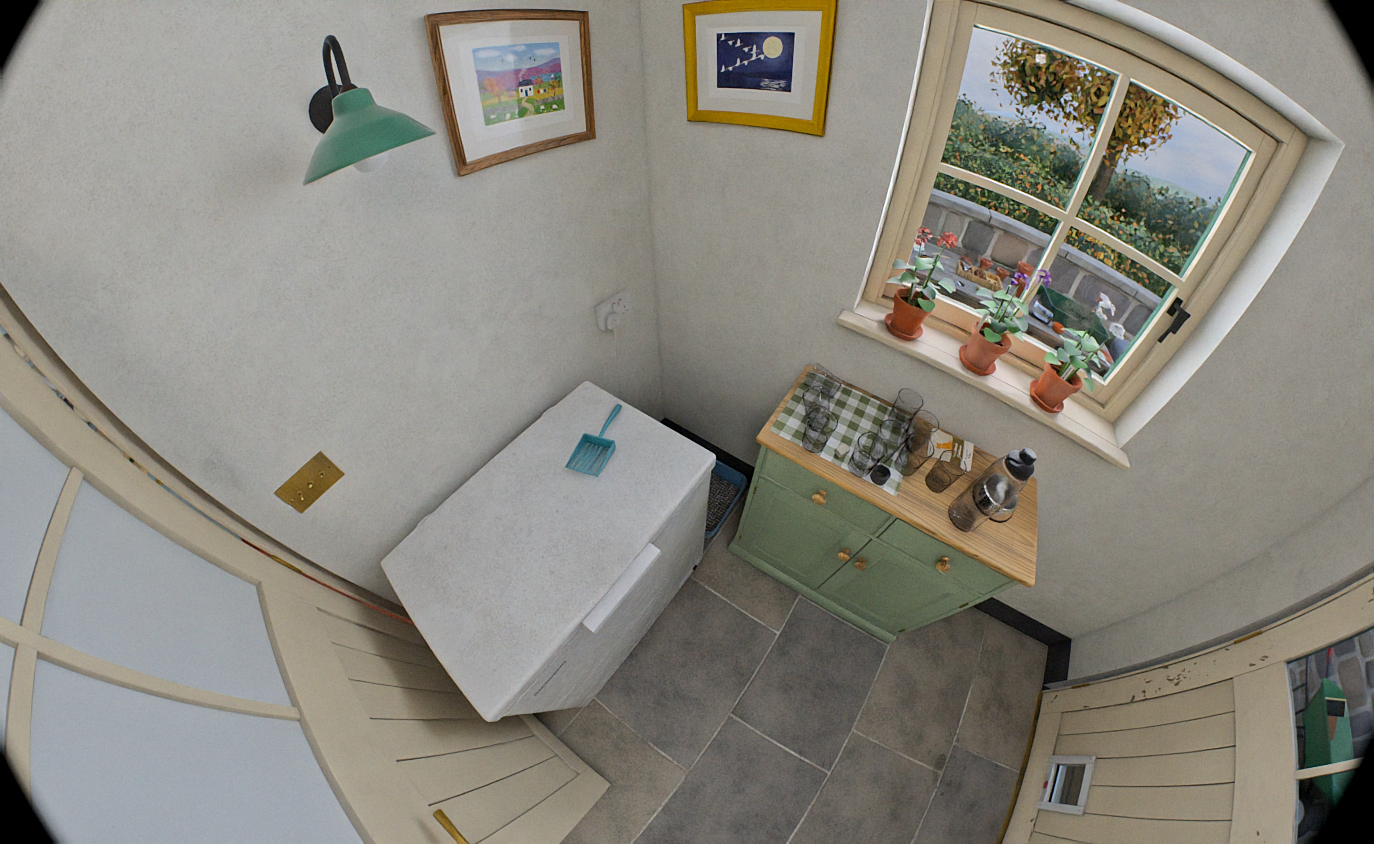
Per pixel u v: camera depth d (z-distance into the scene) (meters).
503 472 0.922
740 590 1.489
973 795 0.771
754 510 1.262
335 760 0.276
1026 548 0.688
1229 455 0.349
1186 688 0.358
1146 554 0.622
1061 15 0.273
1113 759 0.458
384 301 0.597
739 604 1.446
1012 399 0.724
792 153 0.769
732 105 0.755
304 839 0.139
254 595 0.395
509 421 1.056
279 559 0.524
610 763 1.008
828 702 1.142
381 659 0.640
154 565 0.201
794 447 0.937
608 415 1.060
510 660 0.607
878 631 1.265
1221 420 0.351
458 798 0.420
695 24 0.633
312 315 0.478
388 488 0.764
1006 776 0.782
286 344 0.451
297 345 0.471
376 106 0.306
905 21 0.427
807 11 0.499
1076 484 0.735
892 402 1.045
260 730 0.212
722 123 0.801
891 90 0.541
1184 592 0.532
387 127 0.308
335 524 0.651
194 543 0.299
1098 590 0.809
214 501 0.399
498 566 0.746
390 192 0.507
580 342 1.177
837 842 0.761
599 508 0.856
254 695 0.246
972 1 0.375
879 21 0.454
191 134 0.177
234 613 0.317
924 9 0.390
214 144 0.214
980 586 0.770
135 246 0.166
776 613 1.412
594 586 0.726
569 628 0.664
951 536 0.738
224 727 0.164
